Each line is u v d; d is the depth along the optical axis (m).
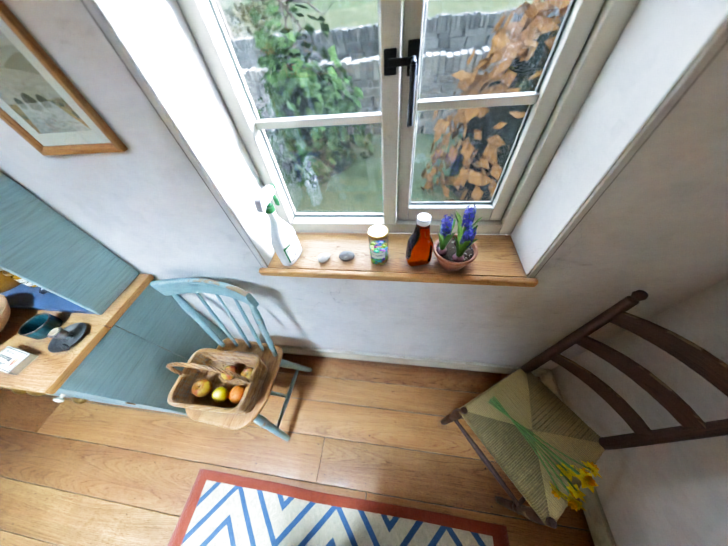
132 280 0.959
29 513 1.202
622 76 0.433
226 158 0.628
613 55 0.453
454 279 0.741
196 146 0.535
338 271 0.802
